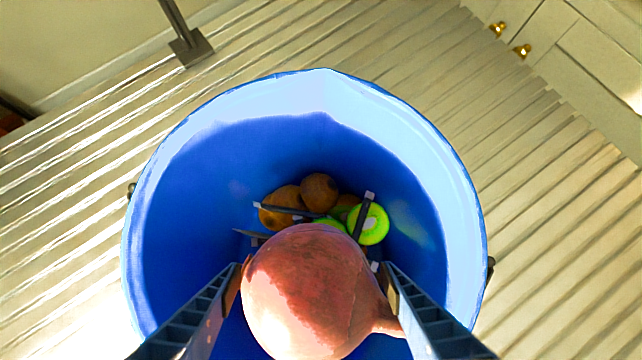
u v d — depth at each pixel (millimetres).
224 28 638
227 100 288
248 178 420
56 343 488
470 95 588
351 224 438
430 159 286
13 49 1101
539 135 566
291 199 440
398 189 376
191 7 1376
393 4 645
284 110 324
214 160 334
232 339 328
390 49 621
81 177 547
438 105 583
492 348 473
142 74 608
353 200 473
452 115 578
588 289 495
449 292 262
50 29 1120
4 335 480
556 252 511
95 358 471
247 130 333
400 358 262
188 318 131
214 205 382
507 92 596
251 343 351
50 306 491
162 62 614
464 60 623
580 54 656
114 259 509
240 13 640
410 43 619
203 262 368
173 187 293
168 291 277
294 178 496
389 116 293
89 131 570
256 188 461
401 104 284
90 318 497
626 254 510
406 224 390
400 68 604
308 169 470
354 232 423
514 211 530
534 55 734
